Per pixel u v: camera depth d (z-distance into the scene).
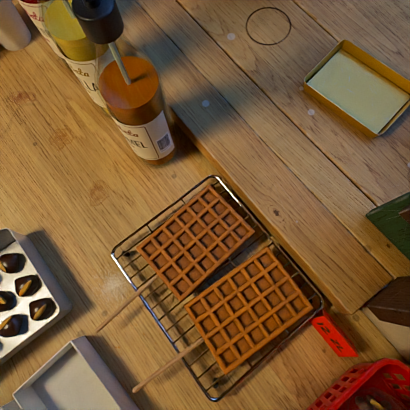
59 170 0.501
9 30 0.523
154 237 0.426
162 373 0.418
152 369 0.420
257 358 0.418
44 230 0.476
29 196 0.491
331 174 0.430
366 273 0.394
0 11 0.492
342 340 0.389
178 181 0.489
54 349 0.431
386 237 0.397
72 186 0.493
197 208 0.439
